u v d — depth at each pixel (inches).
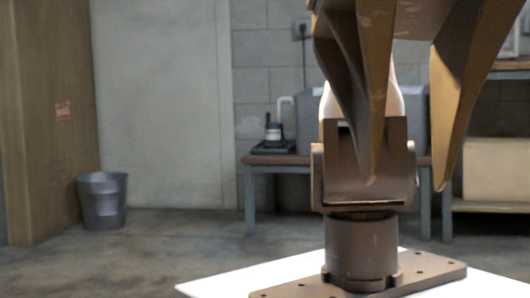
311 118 154.87
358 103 14.19
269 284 28.47
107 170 188.42
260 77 177.01
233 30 176.74
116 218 169.06
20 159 155.89
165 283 133.17
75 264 145.64
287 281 28.73
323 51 14.93
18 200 157.33
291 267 30.31
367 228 26.06
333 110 25.20
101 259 148.07
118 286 132.60
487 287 27.56
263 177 180.35
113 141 186.97
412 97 150.09
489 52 13.18
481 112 167.89
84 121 180.51
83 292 130.37
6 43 152.81
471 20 13.29
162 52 181.08
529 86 165.09
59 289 132.34
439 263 28.99
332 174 25.02
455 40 13.96
